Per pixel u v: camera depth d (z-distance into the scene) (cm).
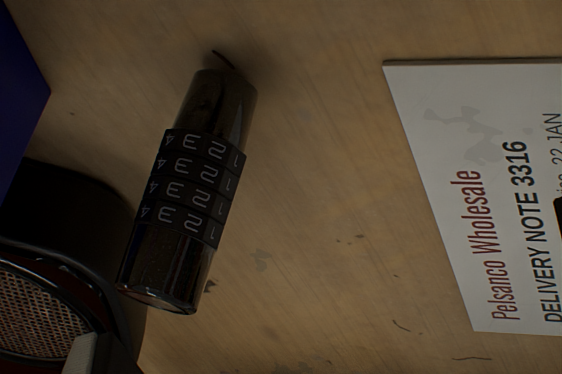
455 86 31.6
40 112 36.4
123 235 40.3
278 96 34.3
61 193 39.6
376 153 35.5
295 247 41.3
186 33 32.9
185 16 32.3
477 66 30.7
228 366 51.5
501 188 34.9
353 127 34.7
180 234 31.1
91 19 33.5
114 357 11.6
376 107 33.6
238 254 42.8
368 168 36.2
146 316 45.7
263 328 47.4
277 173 37.7
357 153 35.7
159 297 30.7
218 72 32.6
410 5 29.7
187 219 31.2
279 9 31.1
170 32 33.1
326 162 36.5
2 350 46.1
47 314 41.8
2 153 34.4
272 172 37.7
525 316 40.9
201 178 31.5
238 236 41.7
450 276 40.4
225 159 31.9
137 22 33.1
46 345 44.4
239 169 32.5
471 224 37.0
